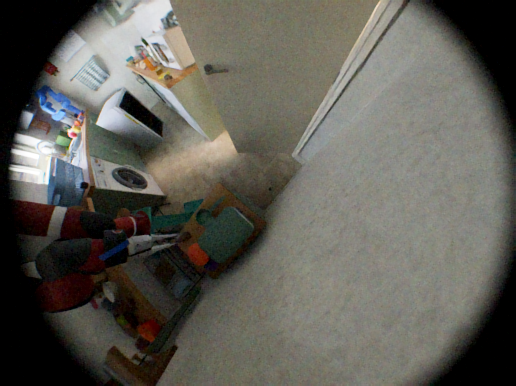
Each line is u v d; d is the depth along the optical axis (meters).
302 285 0.085
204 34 0.161
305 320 0.051
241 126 0.799
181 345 0.104
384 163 0.092
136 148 1.260
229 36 0.187
